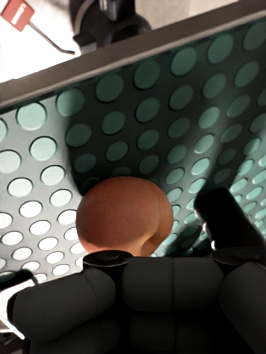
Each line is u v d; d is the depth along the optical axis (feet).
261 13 0.700
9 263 1.053
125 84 0.705
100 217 0.757
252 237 0.988
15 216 0.898
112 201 0.753
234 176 1.117
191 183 1.062
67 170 0.836
